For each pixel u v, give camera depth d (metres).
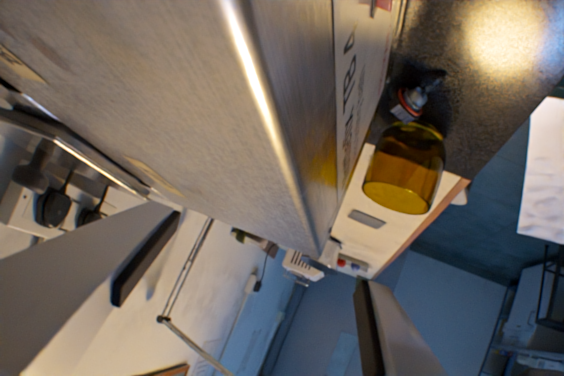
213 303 1.349
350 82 0.132
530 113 0.273
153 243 0.071
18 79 0.107
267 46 0.056
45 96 0.117
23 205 0.394
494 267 3.801
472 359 3.873
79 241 0.059
